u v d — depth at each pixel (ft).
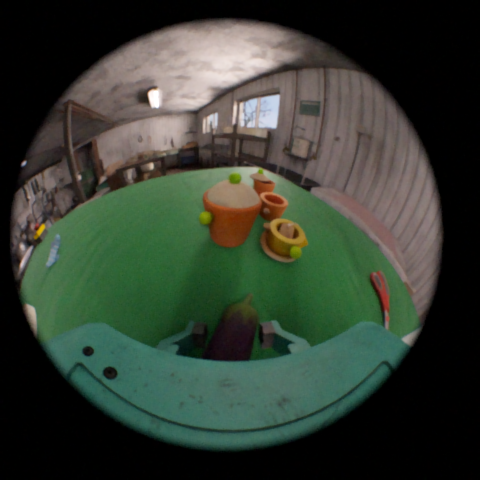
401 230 0.878
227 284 0.439
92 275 0.358
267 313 0.357
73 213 0.791
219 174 1.471
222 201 0.410
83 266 0.372
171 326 0.303
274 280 0.455
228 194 0.409
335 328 0.267
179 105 6.633
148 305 0.341
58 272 0.258
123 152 9.294
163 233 0.619
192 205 0.845
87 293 0.284
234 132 3.460
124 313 0.292
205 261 0.510
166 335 0.277
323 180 3.013
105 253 0.470
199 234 0.630
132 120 6.935
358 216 1.256
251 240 0.618
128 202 0.892
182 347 0.195
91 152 8.572
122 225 0.651
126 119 5.892
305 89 1.585
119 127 6.891
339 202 1.528
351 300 0.339
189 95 4.819
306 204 1.021
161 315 0.325
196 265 0.492
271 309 0.367
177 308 0.353
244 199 0.411
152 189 1.089
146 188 1.122
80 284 0.296
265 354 0.250
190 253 0.536
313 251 0.577
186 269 0.474
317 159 2.901
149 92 2.689
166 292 0.391
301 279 0.454
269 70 1.672
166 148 11.928
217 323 0.330
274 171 4.606
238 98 4.367
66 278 0.271
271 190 0.912
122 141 8.323
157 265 0.472
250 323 0.254
